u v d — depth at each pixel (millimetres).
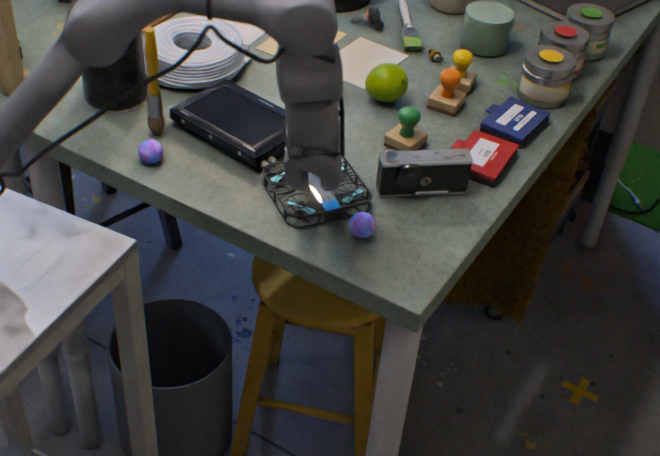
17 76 1519
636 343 2329
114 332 1865
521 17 1794
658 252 2613
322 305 1712
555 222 1985
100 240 1271
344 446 2032
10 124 1036
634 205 2772
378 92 1483
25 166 1072
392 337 1224
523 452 2047
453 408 2133
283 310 1696
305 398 2130
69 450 1979
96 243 1266
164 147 1387
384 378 1281
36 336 1128
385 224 1278
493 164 1371
